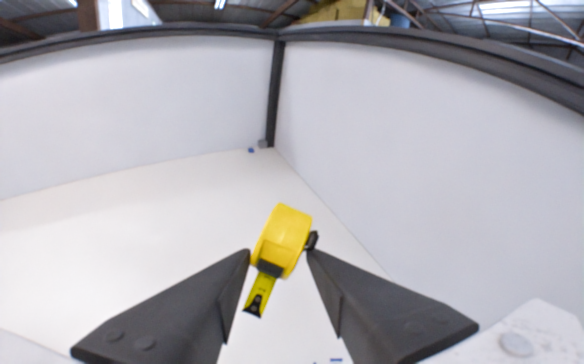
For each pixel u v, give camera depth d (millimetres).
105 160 569
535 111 150
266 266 105
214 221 535
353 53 417
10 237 243
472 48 181
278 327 335
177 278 372
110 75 428
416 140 344
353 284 64
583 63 1654
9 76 199
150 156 686
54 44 247
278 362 276
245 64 682
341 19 3488
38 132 342
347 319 51
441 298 331
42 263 252
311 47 547
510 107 180
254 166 805
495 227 230
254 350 288
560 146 129
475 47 174
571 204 123
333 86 513
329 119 565
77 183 510
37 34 1767
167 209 531
